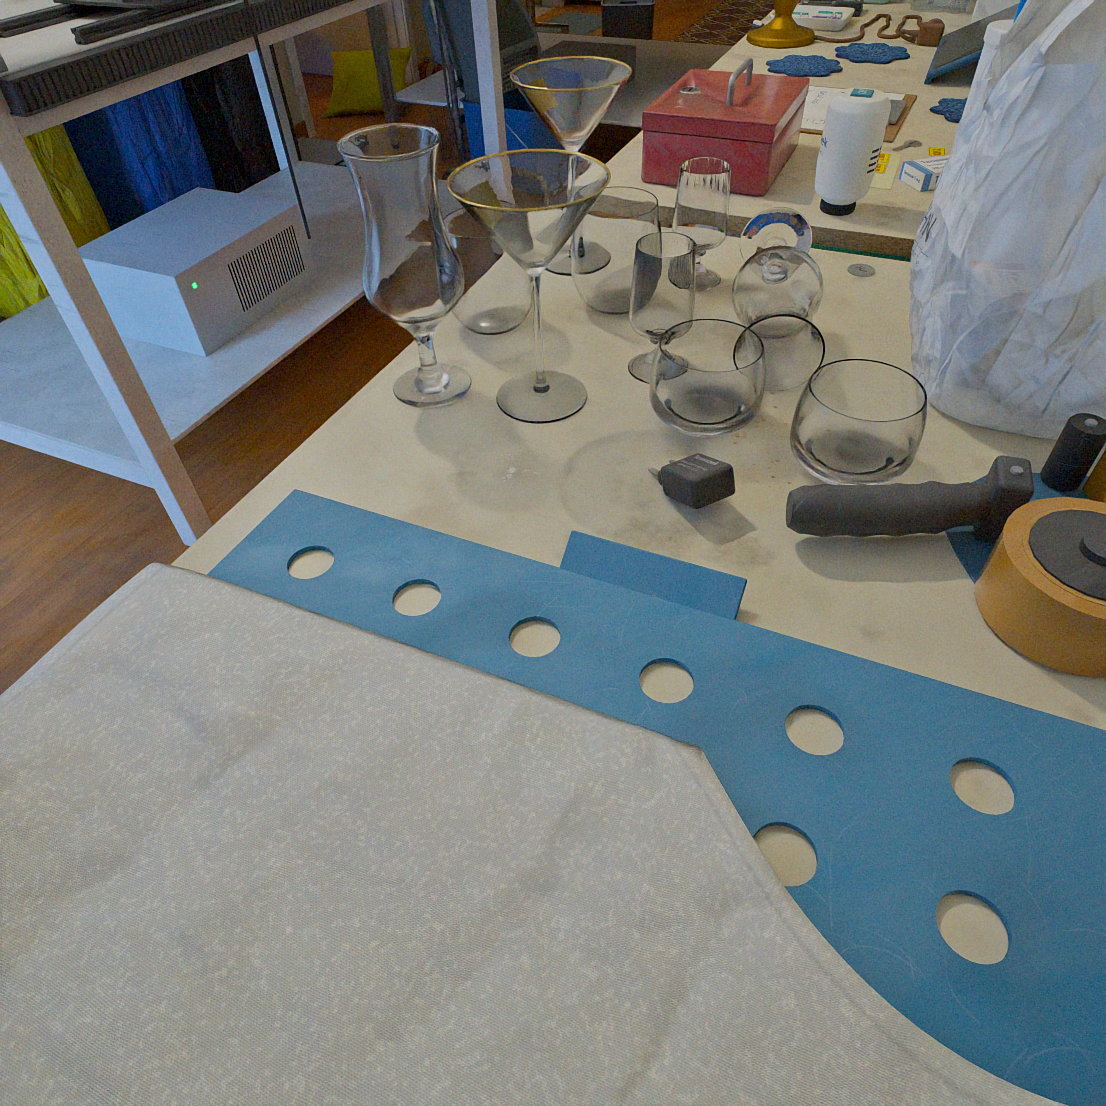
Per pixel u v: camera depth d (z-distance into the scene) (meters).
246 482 1.807
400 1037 0.327
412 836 0.390
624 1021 0.328
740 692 0.448
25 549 1.673
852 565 0.523
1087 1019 0.327
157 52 1.197
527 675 0.462
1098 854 0.375
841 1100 0.306
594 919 0.358
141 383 1.377
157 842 0.392
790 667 0.459
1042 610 0.438
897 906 0.362
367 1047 0.325
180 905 0.369
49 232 1.159
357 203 2.368
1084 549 0.445
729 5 5.192
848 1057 0.316
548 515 0.569
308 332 1.818
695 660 0.466
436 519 0.570
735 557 0.532
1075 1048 0.319
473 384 0.696
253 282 1.822
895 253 0.892
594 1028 0.327
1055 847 0.378
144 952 0.355
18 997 0.344
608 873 0.372
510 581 0.517
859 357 0.704
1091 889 0.364
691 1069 0.315
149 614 0.501
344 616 0.501
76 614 1.534
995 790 0.406
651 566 0.507
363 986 0.342
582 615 0.494
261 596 0.512
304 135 3.525
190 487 1.546
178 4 1.251
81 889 0.376
